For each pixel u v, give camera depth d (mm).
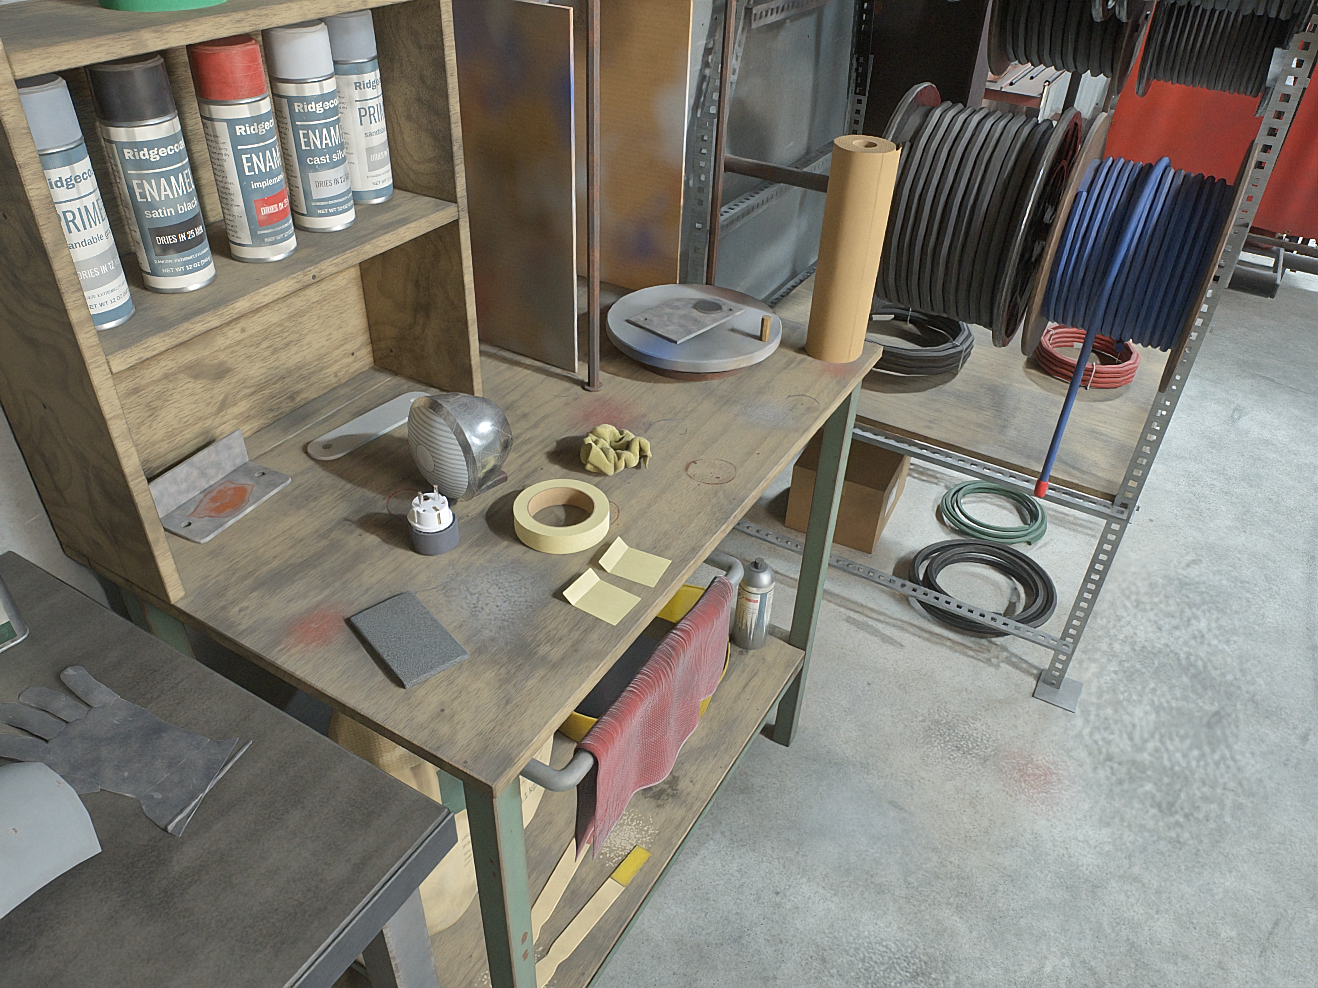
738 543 2498
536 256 1288
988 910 1690
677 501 1122
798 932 1646
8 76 664
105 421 823
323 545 1034
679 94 1373
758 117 2199
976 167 1596
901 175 1650
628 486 1142
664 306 1416
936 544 2462
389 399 1282
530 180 1229
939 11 2566
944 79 2647
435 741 829
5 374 881
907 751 1971
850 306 1357
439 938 1325
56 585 938
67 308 759
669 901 1684
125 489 870
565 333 1329
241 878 696
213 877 696
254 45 871
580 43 1407
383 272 1248
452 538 1029
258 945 656
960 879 1738
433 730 838
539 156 1203
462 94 1218
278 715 819
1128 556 2514
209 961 645
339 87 1031
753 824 1818
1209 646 2251
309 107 961
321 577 993
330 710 1541
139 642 881
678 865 1742
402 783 769
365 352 1328
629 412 1278
